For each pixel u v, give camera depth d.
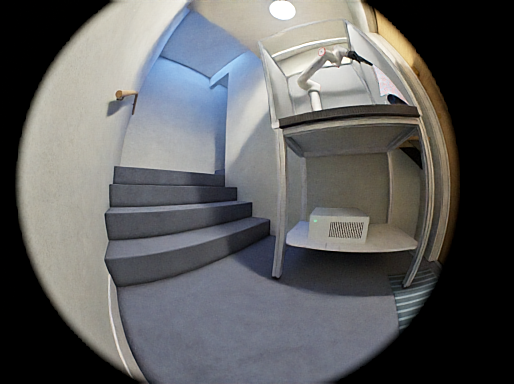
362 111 0.293
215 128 2.615
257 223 1.190
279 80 0.874
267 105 1.388
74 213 0.138
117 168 0.845
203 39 1.278
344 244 0.440
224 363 0.095
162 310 0.284
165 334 0.168
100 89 0.167
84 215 0.203
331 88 0.794
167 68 1.627
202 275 0.606
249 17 0.539
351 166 0.799
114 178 0.823
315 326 0.197
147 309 0.256
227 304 0.392
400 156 0.437
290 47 0.923
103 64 0.099
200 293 0.450
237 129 1.731
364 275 0.350
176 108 1.924
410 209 0.345
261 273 0.639
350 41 0.291
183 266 0.603
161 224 0.753
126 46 0.146
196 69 2.096
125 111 0.809
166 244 0.627
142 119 1.493
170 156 1.907
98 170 0.376
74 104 0.072
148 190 0.896
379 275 0.274
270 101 0.617
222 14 0.491
